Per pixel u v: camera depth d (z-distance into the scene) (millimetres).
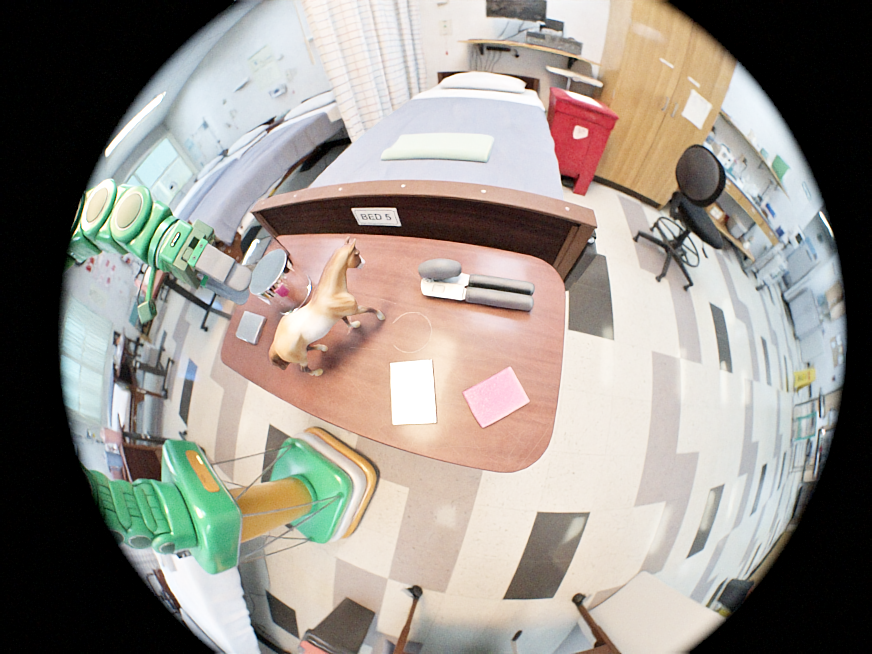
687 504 639
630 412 926
